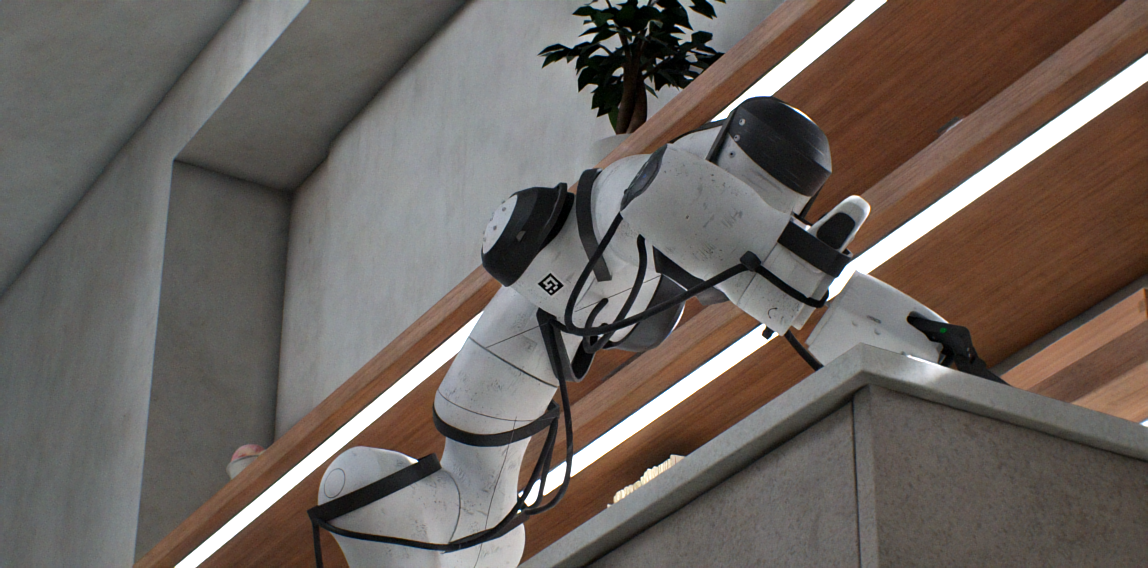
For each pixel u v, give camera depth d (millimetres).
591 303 2493
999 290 2645
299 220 4985
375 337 4431
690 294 2043
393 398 3599
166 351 4761
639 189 2052
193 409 4739
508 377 2569
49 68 5027
